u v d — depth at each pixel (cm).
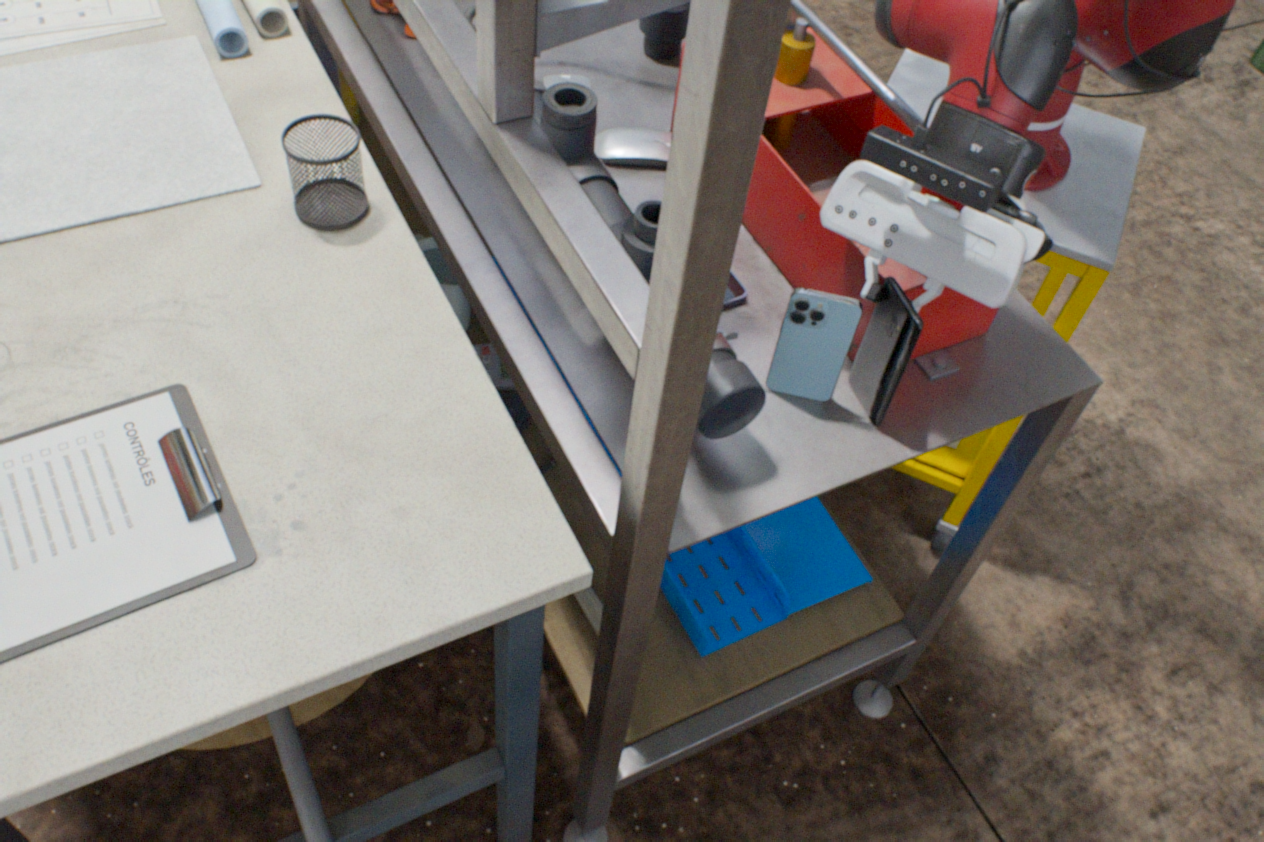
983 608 204.7
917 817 178.4
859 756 183.9
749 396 101.6
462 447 104.2
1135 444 234.5
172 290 112.8
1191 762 189.6
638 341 82.5
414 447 103.6
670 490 92.7
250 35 141.8
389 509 99.0
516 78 94.3
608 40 153.3
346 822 127.9
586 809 152.8
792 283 125.1
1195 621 207.9
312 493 99.2
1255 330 261.4
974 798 182.1
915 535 213.5
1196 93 324.4
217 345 108.9
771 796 178.0
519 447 104.9
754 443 110.8
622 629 110.2
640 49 152.7
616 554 103.1
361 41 147.9
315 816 125.3
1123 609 207.9
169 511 96.0
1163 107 317.8
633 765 150.1
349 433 103.8
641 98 145.5
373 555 95.9
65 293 111.0
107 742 83.4
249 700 86.6
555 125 115.3
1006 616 204.1
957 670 196.0
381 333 112.1
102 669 86.9
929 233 102.4
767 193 124.0
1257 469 233.7
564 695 185.2
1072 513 221.0
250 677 87.8
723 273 73.1
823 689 162.7
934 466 198.6
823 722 187.1
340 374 108.2
